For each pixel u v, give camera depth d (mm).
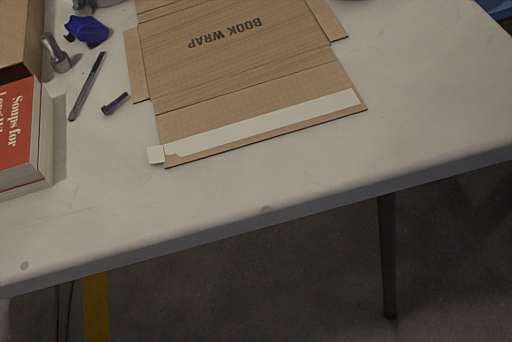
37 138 602
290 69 609
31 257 539
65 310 1277
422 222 1167
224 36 684
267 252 1226
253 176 527
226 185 529
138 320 1206
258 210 502
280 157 533
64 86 716
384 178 490
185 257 1279
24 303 1324
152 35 732
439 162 483
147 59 699
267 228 1268
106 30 754
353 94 556
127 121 634
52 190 593
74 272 535
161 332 1171
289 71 608
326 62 601
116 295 1264
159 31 733
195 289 1216
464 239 1116
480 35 564
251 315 1138
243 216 504
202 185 538
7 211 592
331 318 1087
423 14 610
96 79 706
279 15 681
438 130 501
